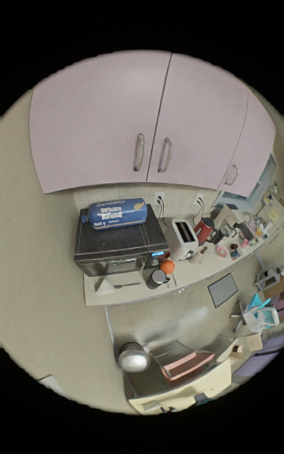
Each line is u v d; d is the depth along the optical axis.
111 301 0.591
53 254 0.353
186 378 0.373
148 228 0.626
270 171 0.780
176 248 0.738
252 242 1.099
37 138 0.139
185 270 0.781
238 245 1.018
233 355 0.414
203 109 0.170
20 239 0.172
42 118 0.097
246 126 0.178
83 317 0.468
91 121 0.176
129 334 1.060
